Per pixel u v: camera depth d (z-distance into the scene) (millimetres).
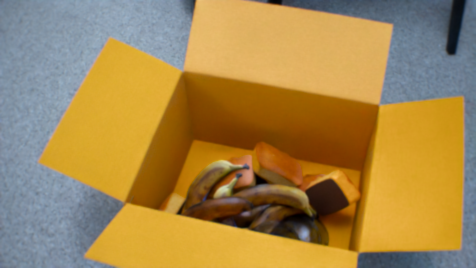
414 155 796
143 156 839
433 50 1276
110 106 853
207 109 1022
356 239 818
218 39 933
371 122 936
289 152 1070
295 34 910
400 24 1334
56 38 1325
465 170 1064
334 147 1021
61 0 1422
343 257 719
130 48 923
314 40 905
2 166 1088
